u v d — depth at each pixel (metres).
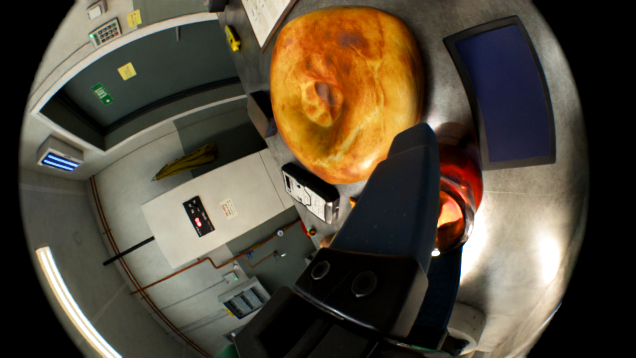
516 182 0.054
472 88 0.064
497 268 0.070
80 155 0.440
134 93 0.768
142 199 1.202
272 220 1.945
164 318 0.974
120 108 0.753
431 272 0.055
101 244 0.727
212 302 1.379
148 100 0.976
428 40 0.077
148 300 0.944
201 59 0.985
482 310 0.076
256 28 0.232
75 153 0.371
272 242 1.900
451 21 0.051
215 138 1.727
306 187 0.292
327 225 0.338
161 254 1.215
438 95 0.096
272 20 0.192
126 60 0.455
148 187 1.260
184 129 1.542
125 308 0.565
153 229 0.856
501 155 0.059
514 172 0.055
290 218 2.064
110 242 0.824
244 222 1.243
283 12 0.168
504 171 0.064
